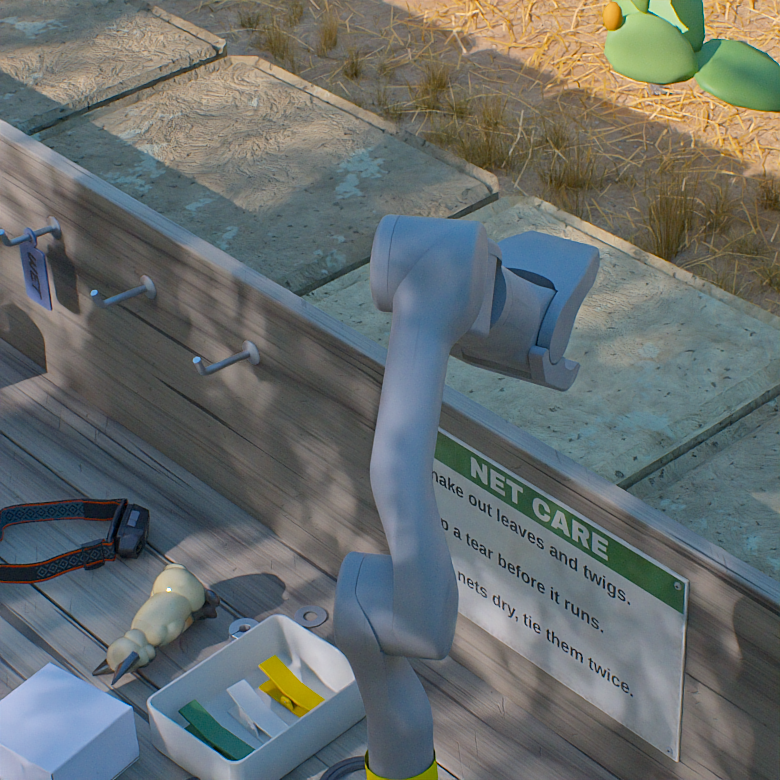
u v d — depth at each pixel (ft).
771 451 6.682
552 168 15.025
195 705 6.596
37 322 8.173
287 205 8.019
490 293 4.963
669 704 6.057
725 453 6.696
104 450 7.860
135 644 6.792
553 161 14.908
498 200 8.021
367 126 8.508
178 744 6.453
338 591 4.646
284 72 8.951
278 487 7.276
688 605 5.826
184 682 6.602
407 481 4.557
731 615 5.703
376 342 7.260
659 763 6.231
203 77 8.915
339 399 6.753
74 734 6.356
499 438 6.181
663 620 5.920
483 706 6.694
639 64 13.935
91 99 8.816
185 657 6.930
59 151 8.424
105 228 7.463
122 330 7.674
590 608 6.160
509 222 7.871
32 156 7.657
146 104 8.727
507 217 7.901
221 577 7.248
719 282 13.773
